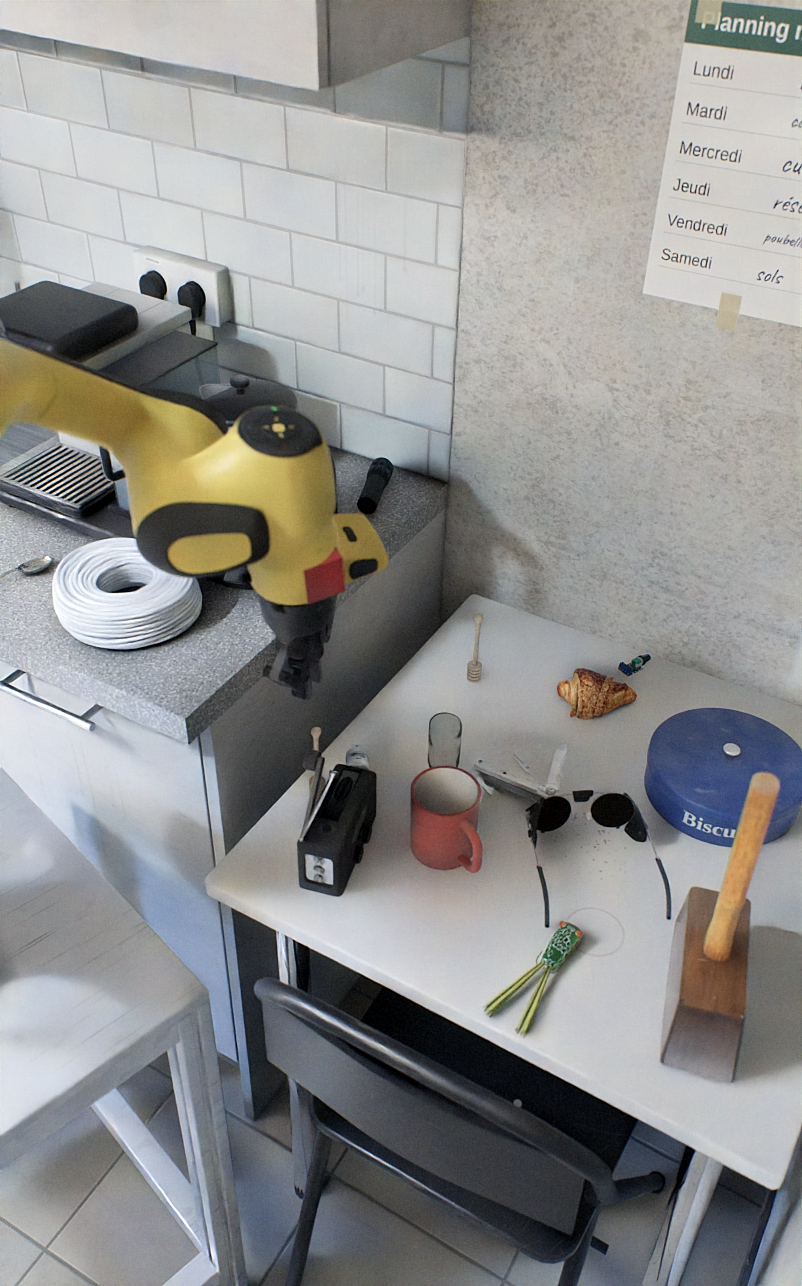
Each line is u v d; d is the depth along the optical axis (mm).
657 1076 1118
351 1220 1744
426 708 1527
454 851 1287
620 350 1427
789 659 1547
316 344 1656
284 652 1131
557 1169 1061
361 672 1632
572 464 1552
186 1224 1599
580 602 1673
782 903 1286
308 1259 1701
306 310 1632
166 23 1149
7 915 1276
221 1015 1712
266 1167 1804
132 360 1448
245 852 1324
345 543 1076
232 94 1509
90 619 1322
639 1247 1726
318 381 1691
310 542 1017
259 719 1413
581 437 1522
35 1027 1169
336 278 1577
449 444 1634
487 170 1390
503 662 1607
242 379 1372
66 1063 1139
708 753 1386
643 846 1346
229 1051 1765
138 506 970
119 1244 1713
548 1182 1080
